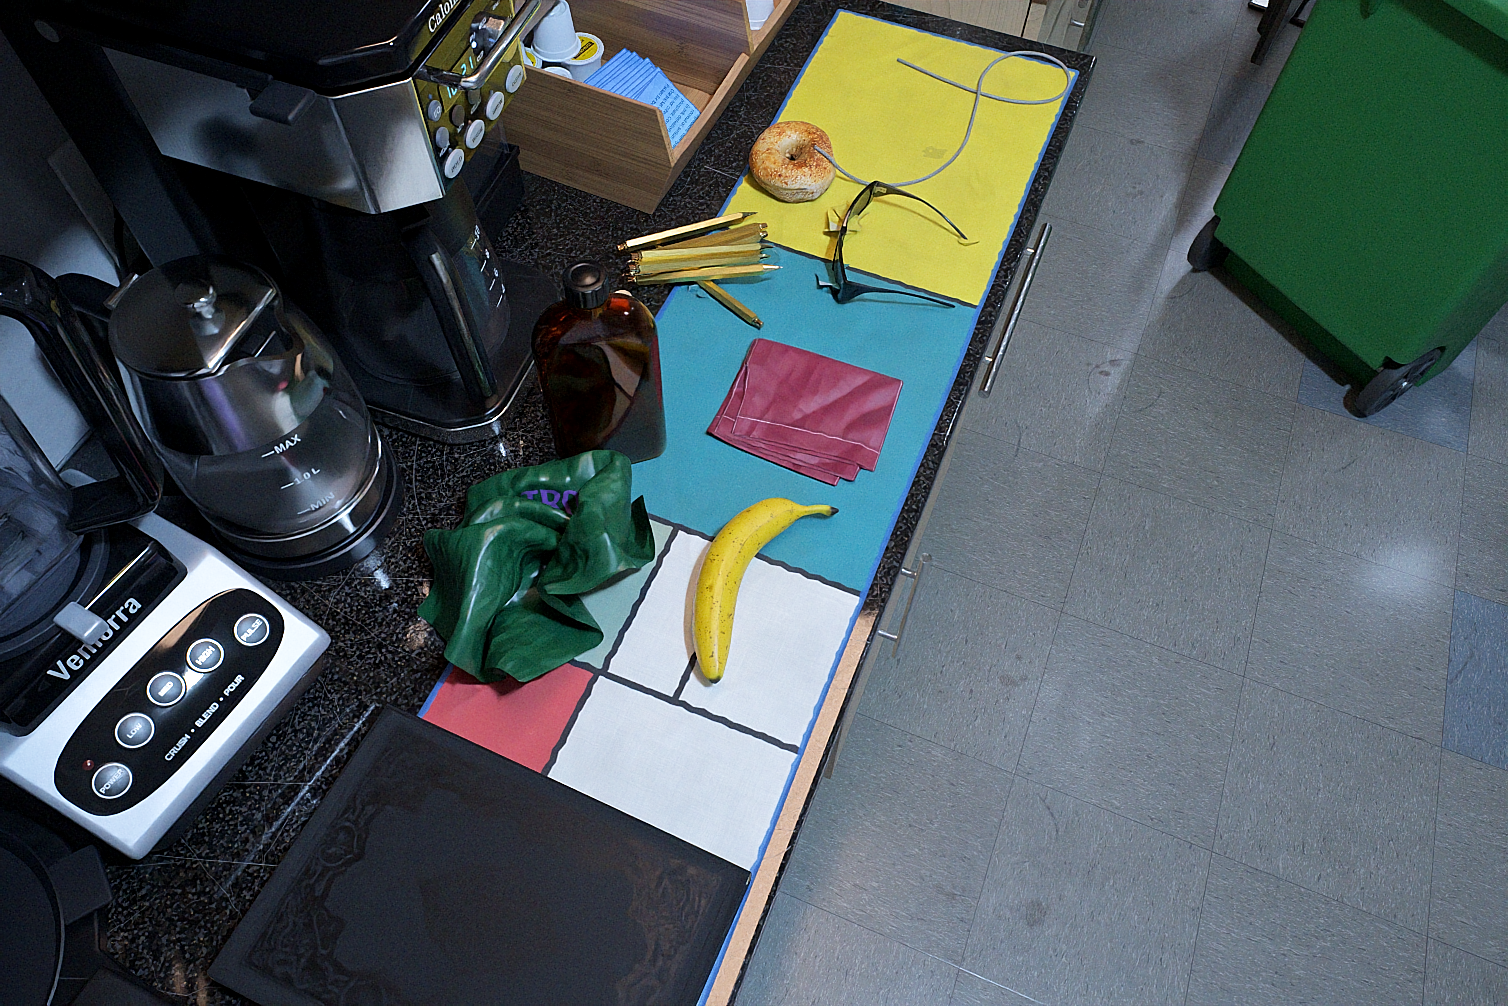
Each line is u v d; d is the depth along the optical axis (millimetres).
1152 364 2185
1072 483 2035
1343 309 1999
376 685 839
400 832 752
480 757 780
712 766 811
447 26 681
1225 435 2098
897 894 1649
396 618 869
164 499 921
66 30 664
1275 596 1922
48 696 694
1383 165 1809
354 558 887
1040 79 1221
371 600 876
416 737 786
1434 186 1754
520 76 779
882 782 1736
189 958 738
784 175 1089
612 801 796
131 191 794
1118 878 1668
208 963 737
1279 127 1938
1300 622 1897
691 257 1041
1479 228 1725
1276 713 1810
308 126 672
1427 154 1740
